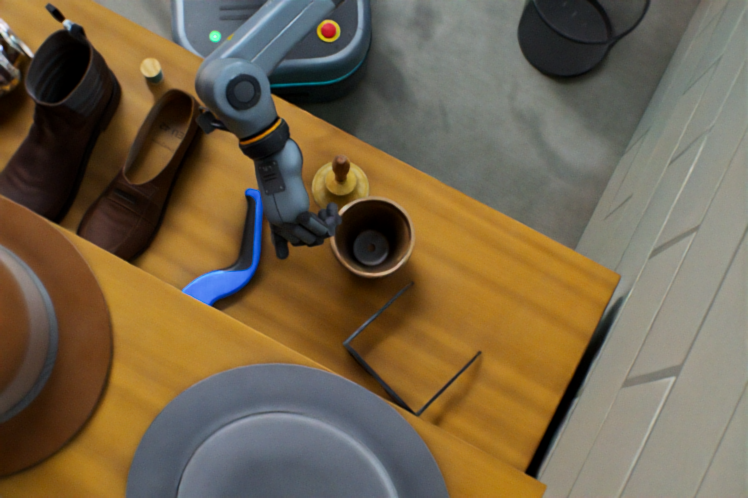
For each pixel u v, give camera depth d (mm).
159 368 1058
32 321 987
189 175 1631
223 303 1599
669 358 1220
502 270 1625
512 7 2662
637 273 1656
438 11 2652
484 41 2643
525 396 1593
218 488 941
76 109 1498
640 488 1071
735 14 2033
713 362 1051
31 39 1659
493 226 1637
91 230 1571
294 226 1405
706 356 1084
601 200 2541
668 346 1251
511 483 1053
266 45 1410
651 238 1691
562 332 1612
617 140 2612
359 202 1534
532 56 2589
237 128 1357
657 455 1073
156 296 1071
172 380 1057
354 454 963
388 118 2598
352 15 2375
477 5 2659
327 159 1645
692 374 1099
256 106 1345
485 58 2635
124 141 1637
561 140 2606
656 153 2089
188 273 1605
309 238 1428
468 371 1596
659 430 1111
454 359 1598
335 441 964
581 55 2642
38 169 1550
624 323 1556
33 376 1006
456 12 2653
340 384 1055
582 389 1613
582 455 1388
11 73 1571
